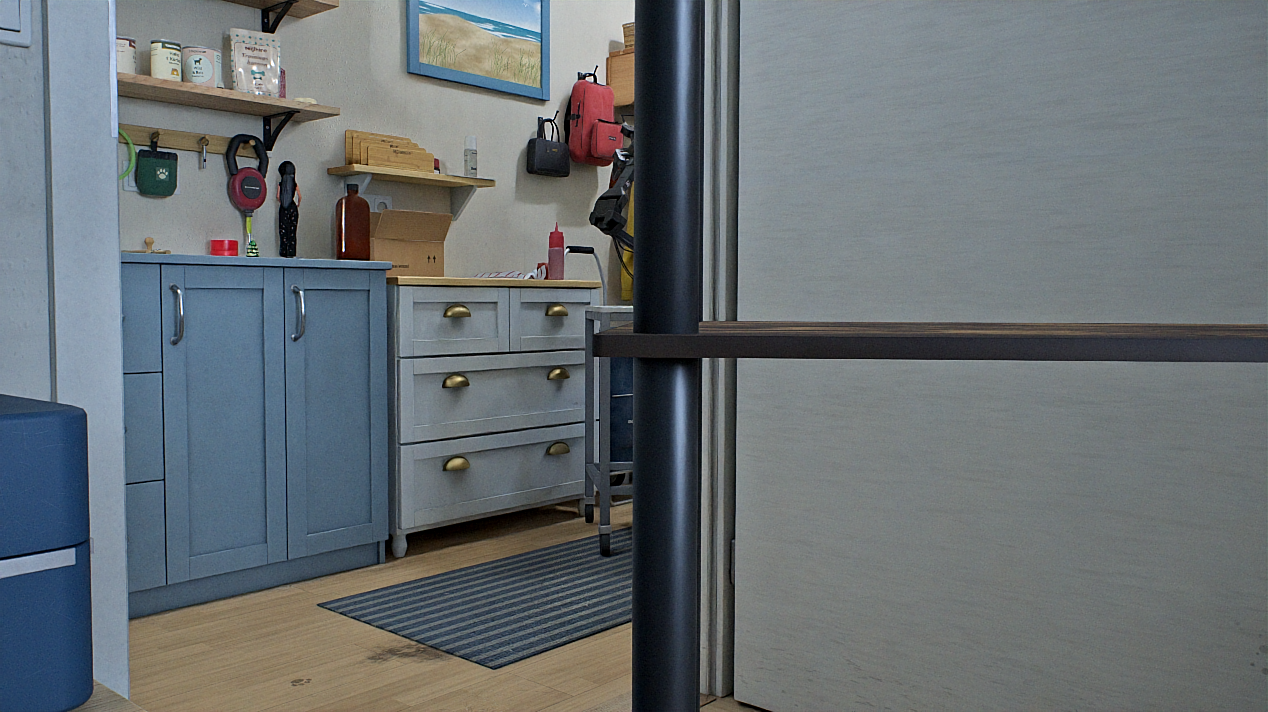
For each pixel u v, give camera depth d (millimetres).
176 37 2827
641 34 455
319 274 2735
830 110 1750
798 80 1789
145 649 2219
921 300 1653
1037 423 1538
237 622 2406
